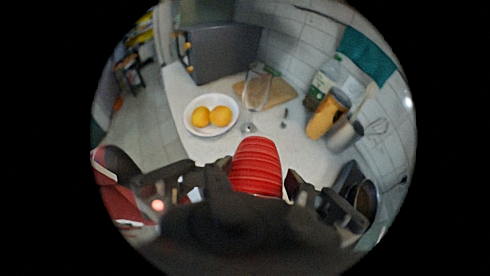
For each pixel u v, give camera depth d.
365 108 0.321
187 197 0.390
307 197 0.057
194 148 0.326
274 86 0.515
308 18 0.279
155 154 1.099
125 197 0.103
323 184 0.323
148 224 0.145
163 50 0.783
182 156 1.169
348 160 0.387
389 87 0.174
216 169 0.084
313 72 0.456
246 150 0.138
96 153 0.064
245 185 0.108
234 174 0.121
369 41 0.129
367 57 0.175
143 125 1.250
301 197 0.056
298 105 0.495
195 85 0.473
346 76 0.333
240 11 0.485
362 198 0.236
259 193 0.103
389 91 0.181
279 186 0.118
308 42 0.374
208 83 0.489
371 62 0.174
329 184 0.324
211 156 0.323
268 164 0.125
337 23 0.202
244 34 0.365
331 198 0.065
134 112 1.328
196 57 0.333
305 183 0.089
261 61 0.672
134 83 1.469
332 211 0.058
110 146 0.108
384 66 0.134
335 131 0.360
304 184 0.086
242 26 0.324
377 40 0.106
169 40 0.734
